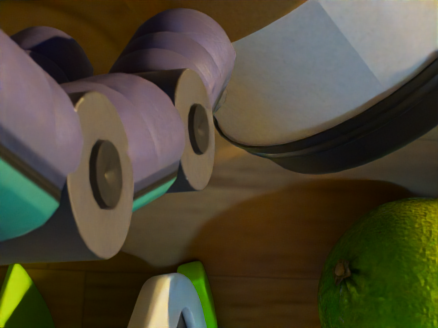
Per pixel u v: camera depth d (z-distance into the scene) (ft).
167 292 0.860
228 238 0.929
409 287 0.803
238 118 0.654
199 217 0.914
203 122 0.337
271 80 0.614
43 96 0.236
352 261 0.832
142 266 0.939
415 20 0.591
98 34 0.811
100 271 0.938
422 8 0.591
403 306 0.803
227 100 0.647
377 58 0.596
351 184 0.908
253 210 0.915
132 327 0.829
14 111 0.224
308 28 0.590
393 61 0.597
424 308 0.798
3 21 0.798
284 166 0.689
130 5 0.645
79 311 0.962
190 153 0.329
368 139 0.629
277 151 0.648
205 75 0.354
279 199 0.911
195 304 0.912
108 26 0.808
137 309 0.845
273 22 0.592
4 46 0.223
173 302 0.867
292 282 0.963
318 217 0.925
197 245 0.931
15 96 0.224
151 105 0.306
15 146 0.228
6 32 0.803
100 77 0.309
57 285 0.943
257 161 0.887
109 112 0.272
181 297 0.884
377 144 0.632
